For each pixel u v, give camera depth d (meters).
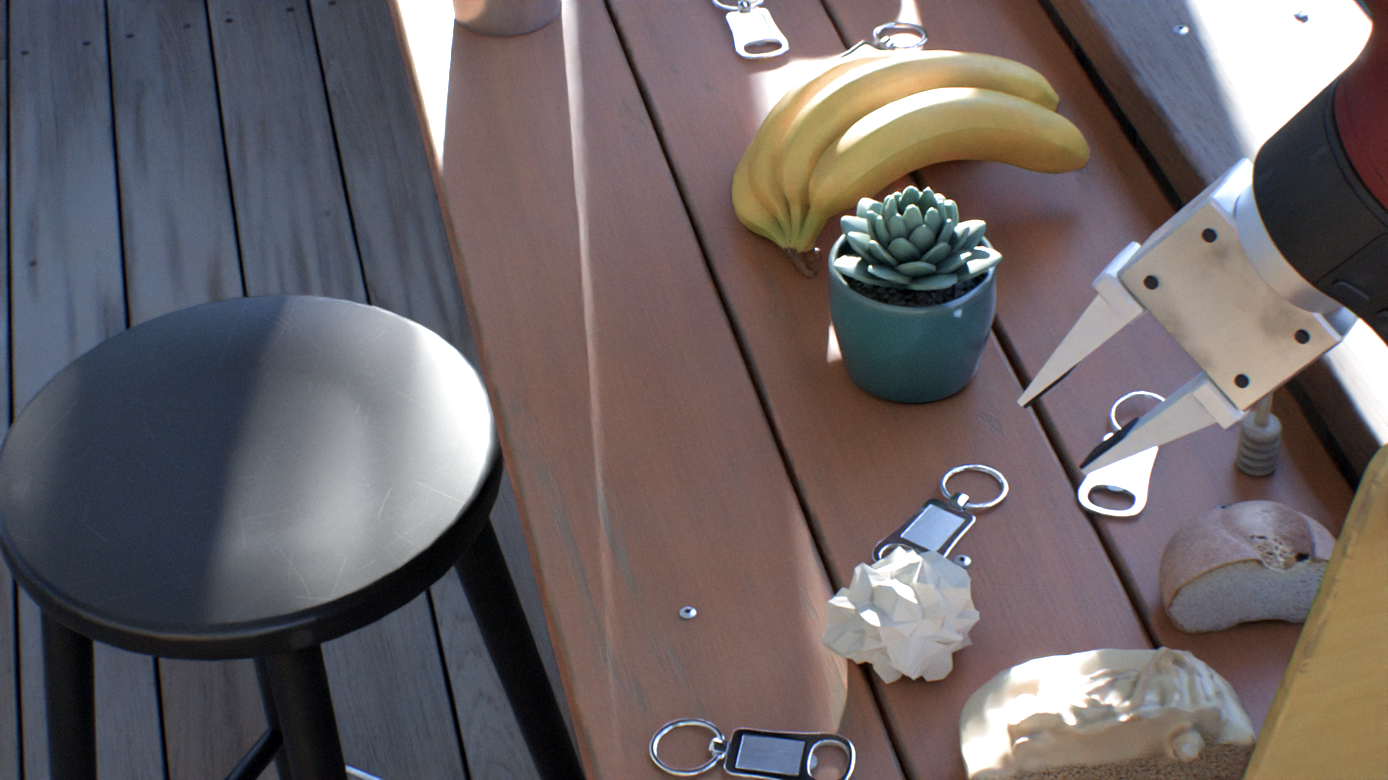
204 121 3.239
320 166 3.141
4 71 3.370
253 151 3.177
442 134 1.464
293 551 1.507
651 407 1.262
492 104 1.486
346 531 1.518
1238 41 1.404
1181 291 1.012
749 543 1.181
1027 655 1.113
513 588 1.710
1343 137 0.911
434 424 1.590
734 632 1.136
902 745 1.077
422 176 3.110
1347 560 0.783
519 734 2.378
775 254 1.355
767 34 1.523
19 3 3.511
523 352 1.302
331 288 2.942
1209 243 0.991
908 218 1.206
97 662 2.482
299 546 1.510
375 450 1.576
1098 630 1.122
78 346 2.883
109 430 1.605
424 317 2.887
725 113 1.464
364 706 2.417
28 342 2.895
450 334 2.861
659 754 1.081
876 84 1.320
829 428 1.241
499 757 2.356
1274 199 0.944
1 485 1.566
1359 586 0.792
